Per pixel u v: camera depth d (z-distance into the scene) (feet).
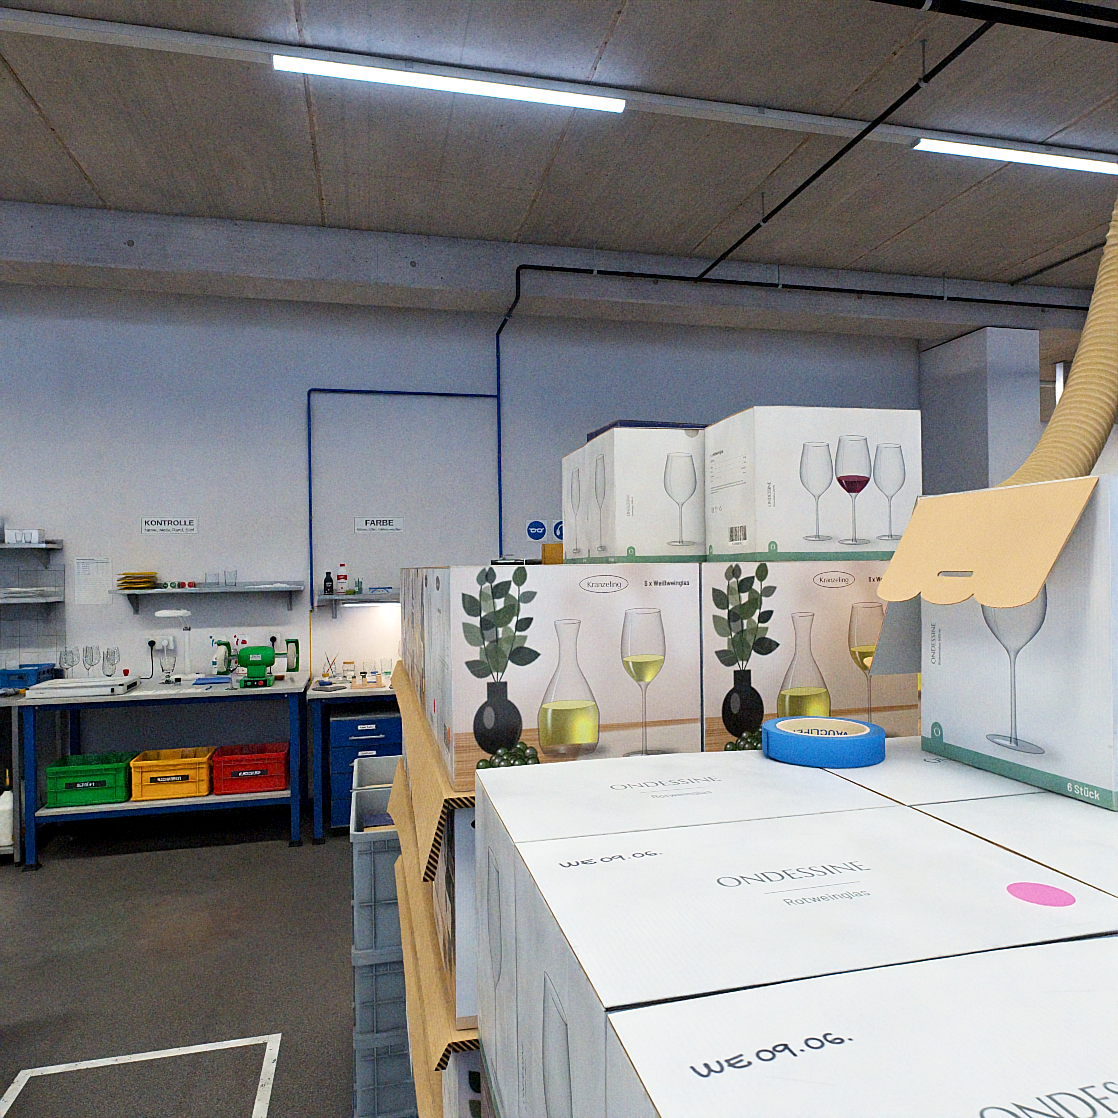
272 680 14.973
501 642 2.601
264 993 9.599
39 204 13.853
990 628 2.163
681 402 19.116
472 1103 2.577
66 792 14.033
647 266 16.459
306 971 10.111
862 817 1.807
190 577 16.558
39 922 11.644
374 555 17.429
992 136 12.110
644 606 2.718
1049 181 13.586
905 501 4.133
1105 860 1.534
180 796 14.441
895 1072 0.905
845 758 2.235
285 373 17.008
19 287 15.838
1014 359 18.565
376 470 17.445
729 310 17.060
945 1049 0.946
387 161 12.604
